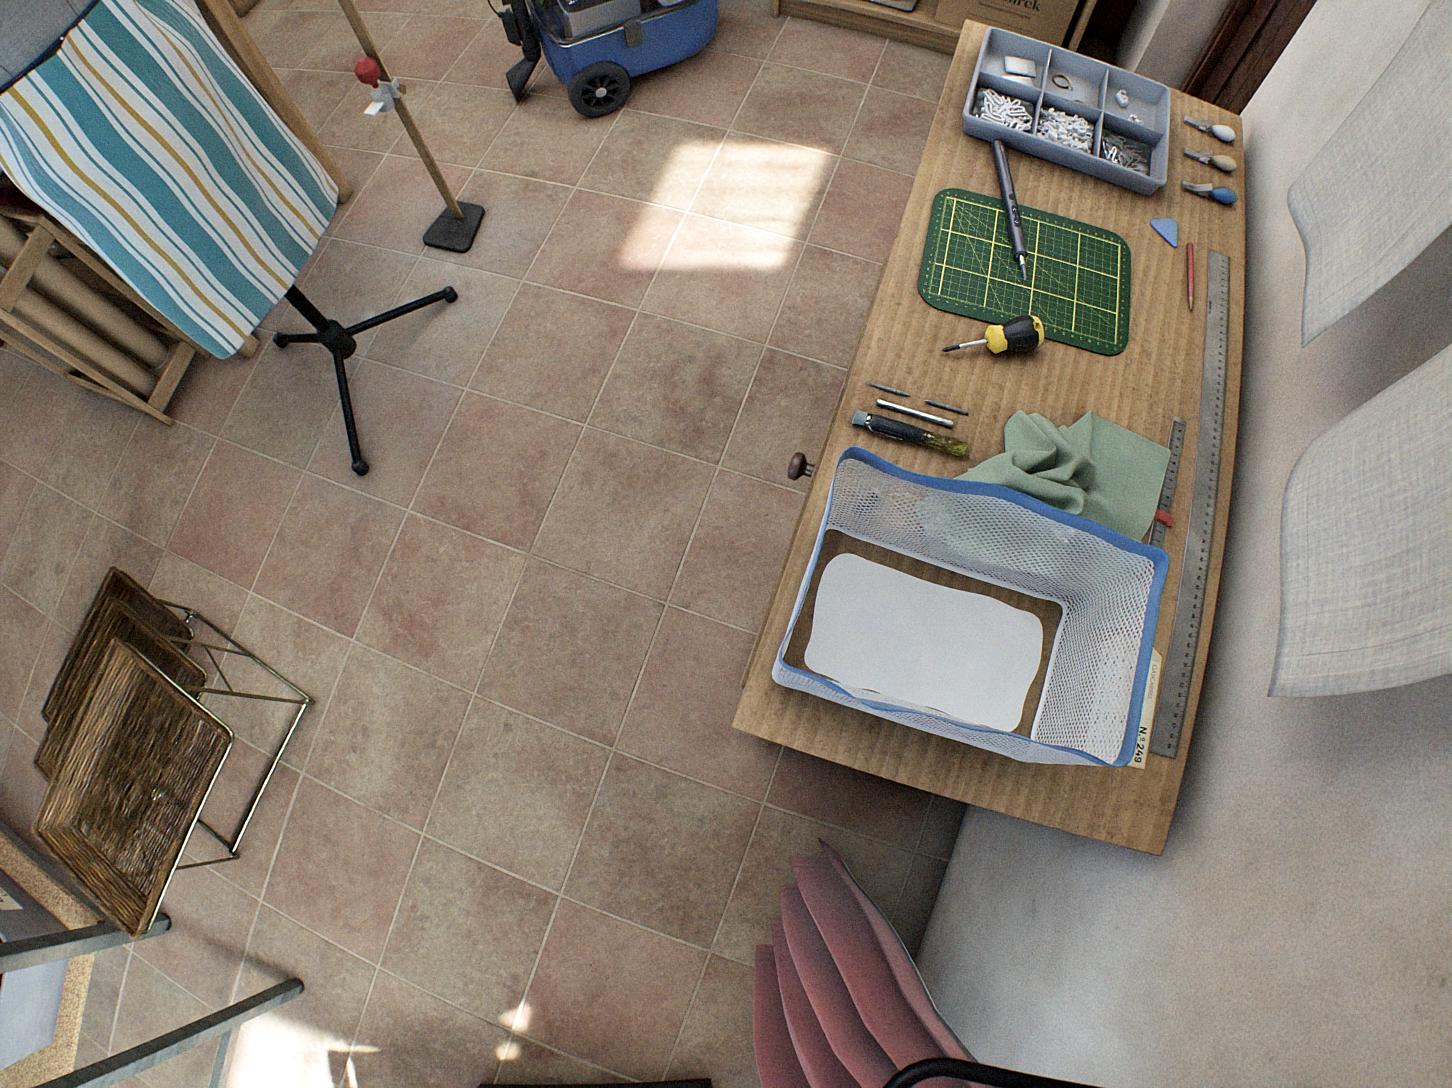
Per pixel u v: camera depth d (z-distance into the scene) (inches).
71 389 64.36
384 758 54.08
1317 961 15.17
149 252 34.78
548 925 50.69
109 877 36.00
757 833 52.50
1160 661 25.26
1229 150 32.23
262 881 51.14
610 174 69.04
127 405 63.45
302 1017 48.07
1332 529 15.79
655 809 53.06
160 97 29.46
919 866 51.59
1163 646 25.44
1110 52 74.68
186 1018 47.46
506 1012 48.72
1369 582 14.29
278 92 54.36
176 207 34.20
